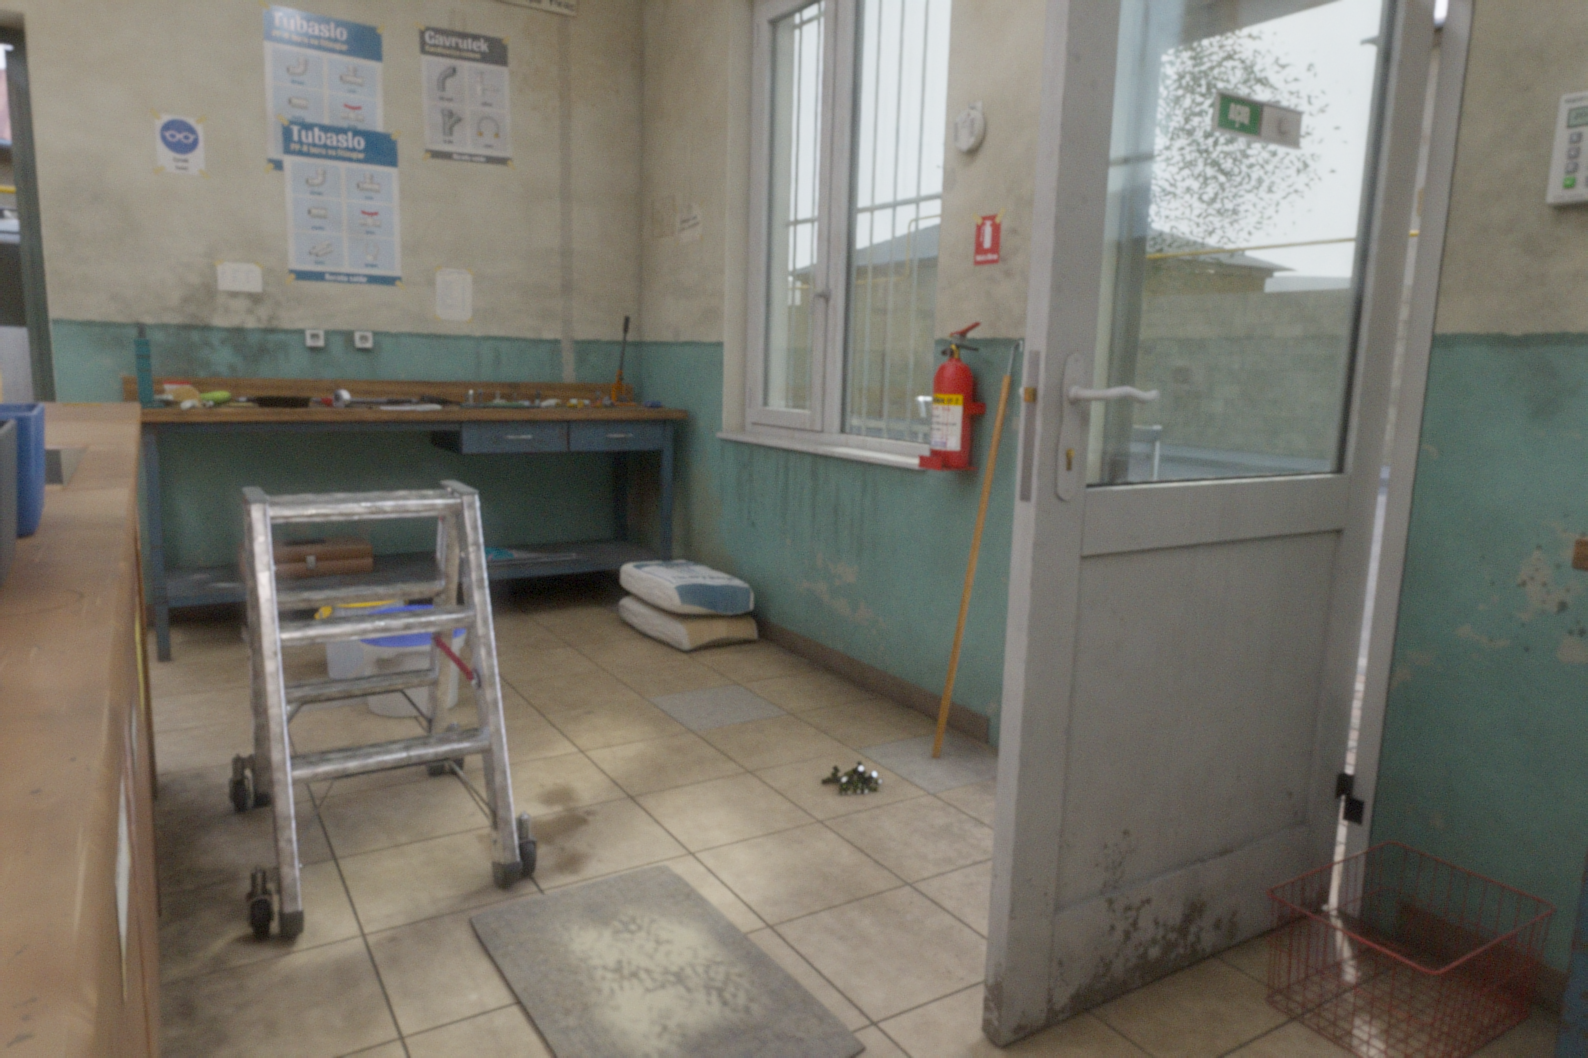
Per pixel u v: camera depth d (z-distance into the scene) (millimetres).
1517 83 1713
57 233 3608
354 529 4270
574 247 4578
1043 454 1461
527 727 2952
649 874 2113
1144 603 1649
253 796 2390
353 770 1925
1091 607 1584
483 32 4244
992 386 2821
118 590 561
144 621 2345
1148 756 1713
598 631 4012
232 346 3940
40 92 3526
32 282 3770
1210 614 1744
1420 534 1888
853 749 2859
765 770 2689
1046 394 1447
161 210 3757
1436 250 1836
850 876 2144
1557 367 1689
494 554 4264
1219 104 1566
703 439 4317
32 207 3730
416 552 4349
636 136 4651
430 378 4339
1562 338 1681
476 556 2118
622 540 4804
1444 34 1804
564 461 4701
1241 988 1790
